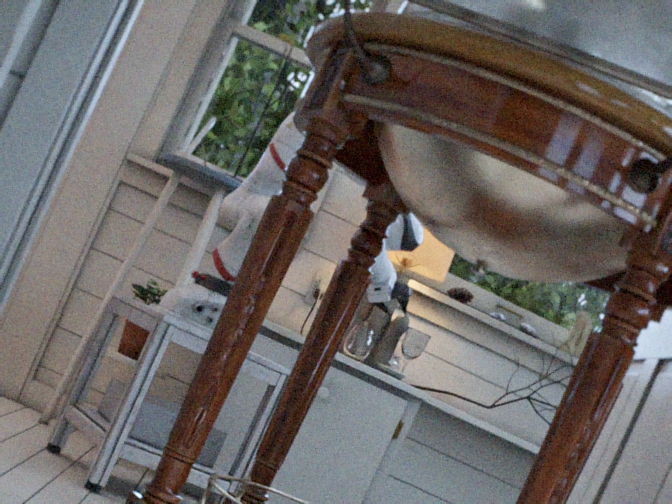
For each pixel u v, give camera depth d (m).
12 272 1.634
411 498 3.927
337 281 1.779
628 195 1.241
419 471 3.917
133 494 1.435
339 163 1.713
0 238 1.562
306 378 1.789
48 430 3.560
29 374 3.842
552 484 1.290
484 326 3.856
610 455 2.288
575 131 1.226
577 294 9.204
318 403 3.467
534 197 1.361
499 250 1.459
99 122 3.755
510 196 1.372
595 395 1.277
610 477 2.262
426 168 1.427
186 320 3.003
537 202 1.365
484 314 3.817
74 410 3.128
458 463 3.917
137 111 3.754
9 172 1.553
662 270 1.268
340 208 3.820
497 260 1.488
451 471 3.919
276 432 1.804
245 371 2.987
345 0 1.241
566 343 3.867
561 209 1.364
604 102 1.198
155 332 2.857
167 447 1.419
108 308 3.160
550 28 1.292
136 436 2.975
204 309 3.034
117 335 3.850
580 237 1.398
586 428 1.286
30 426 3.478
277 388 3.039
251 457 3.068
